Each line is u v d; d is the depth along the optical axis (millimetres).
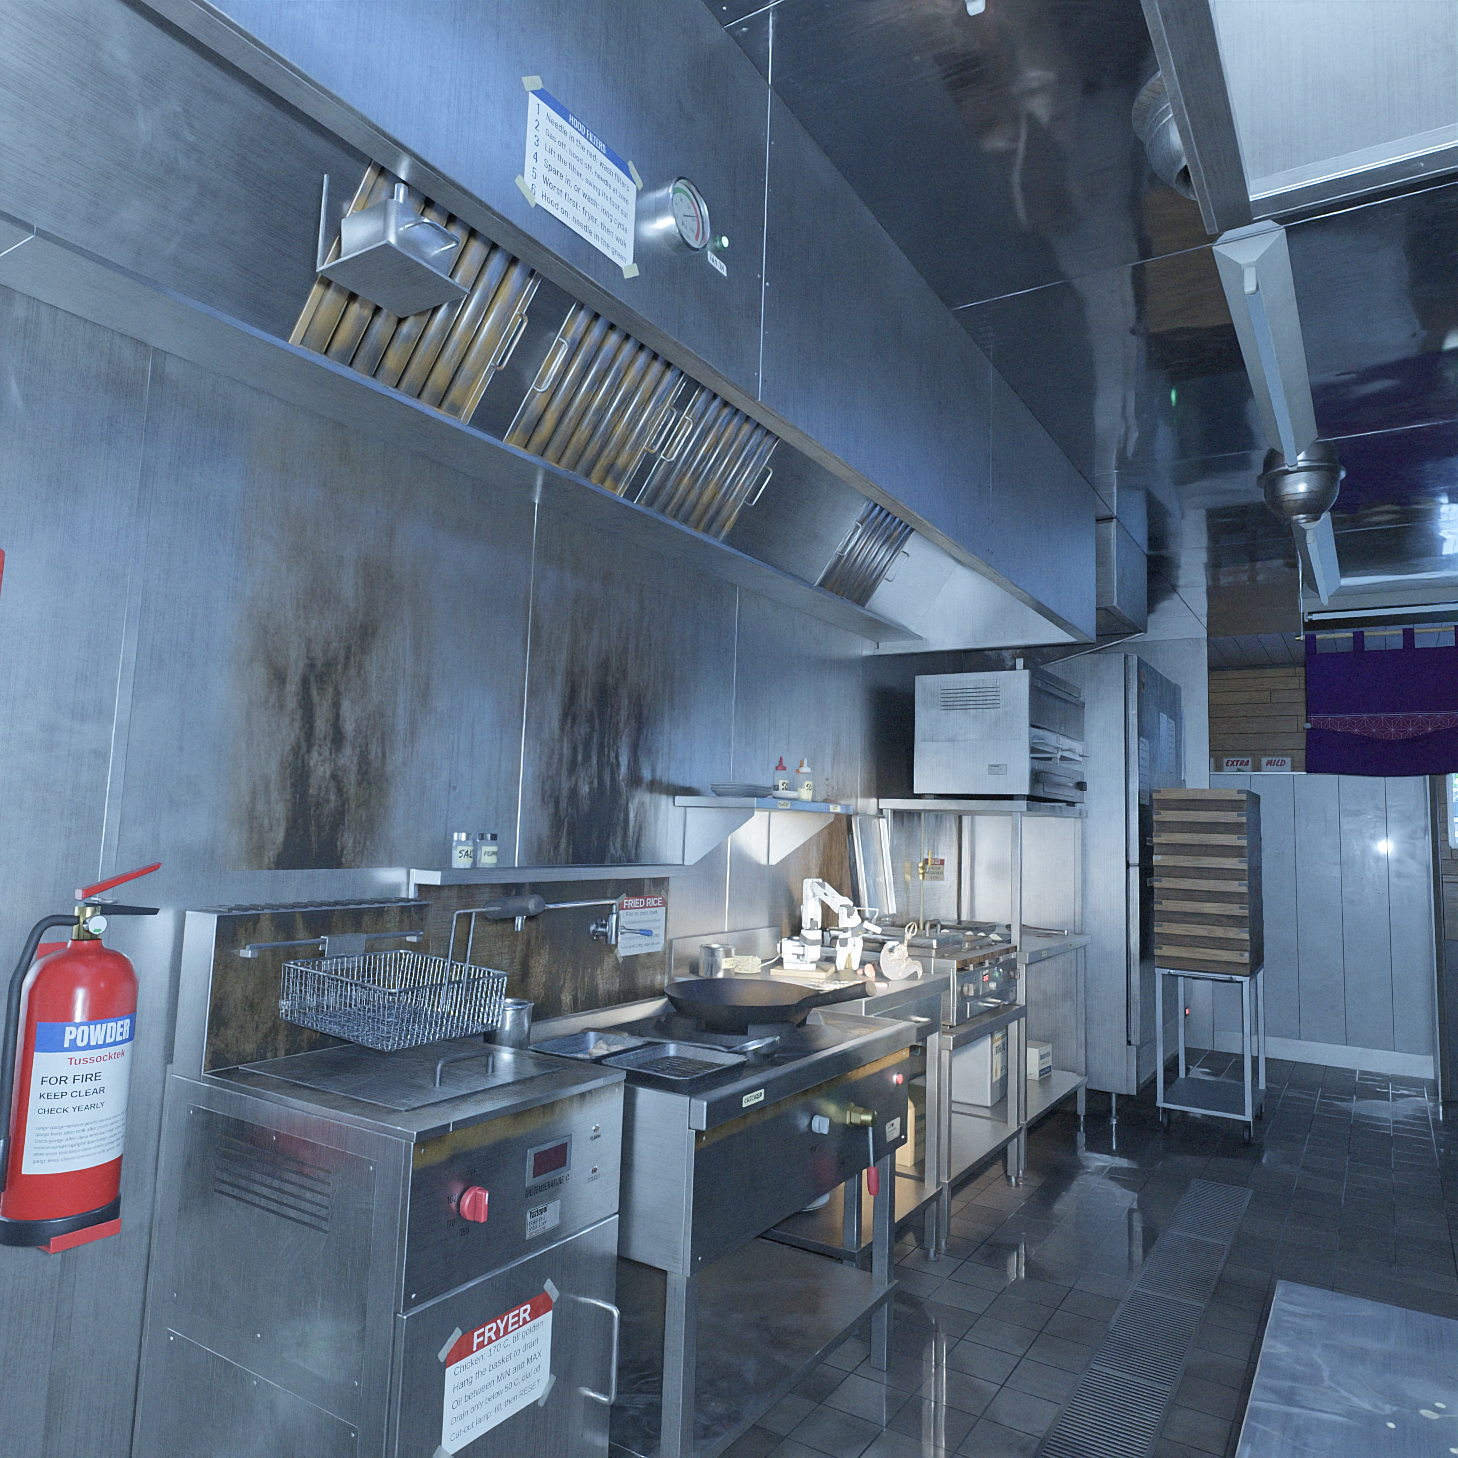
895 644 4069
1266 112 1159
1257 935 4439
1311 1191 3617
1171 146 1704
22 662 1513
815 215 1879
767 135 1735
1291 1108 4752
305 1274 1436
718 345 1584
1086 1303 2686
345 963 1803
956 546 2503
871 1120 2116
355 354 1840
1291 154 1140
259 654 1835
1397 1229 3282
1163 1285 2810
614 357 2252
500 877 2191
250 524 1827
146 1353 1614
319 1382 1398
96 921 1470
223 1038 1649
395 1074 1636
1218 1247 3087
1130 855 4473
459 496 2248
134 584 1652
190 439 1739
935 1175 2934
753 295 1680
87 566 1593
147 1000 1652
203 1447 1513
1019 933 3723
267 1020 1715
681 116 1516
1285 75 1152
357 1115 1420
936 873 4553
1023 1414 2160
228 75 1462
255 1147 1523
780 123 1775
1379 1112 4733
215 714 1762
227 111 1485
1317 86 1133
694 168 1542
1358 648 4709
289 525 1893
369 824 2021
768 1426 2086
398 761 2088
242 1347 1492
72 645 1572
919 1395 2220
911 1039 2390
